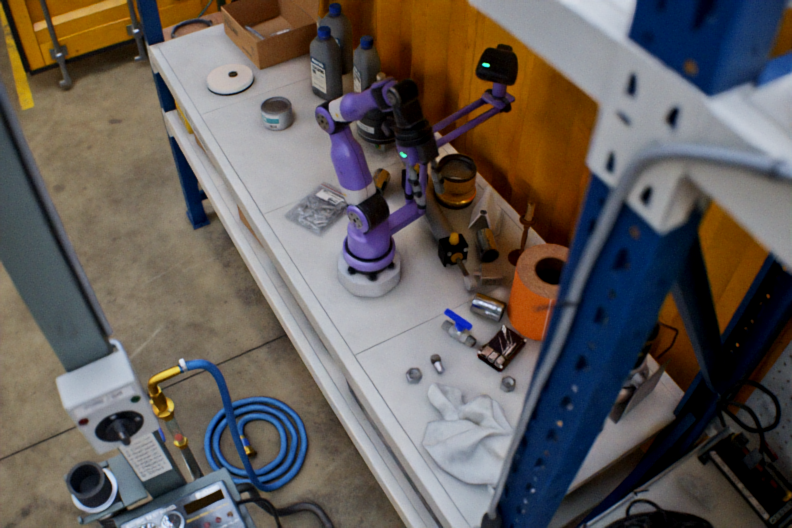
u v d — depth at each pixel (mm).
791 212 384
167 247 3006
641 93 459
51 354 2630
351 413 1801
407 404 1477
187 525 1211
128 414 990
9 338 2672
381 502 2282
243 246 2169
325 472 2351
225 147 2008
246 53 2311
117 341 1072
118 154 3412
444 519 1331
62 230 824
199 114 2113
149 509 1290
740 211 422
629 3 489
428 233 1794
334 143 1447
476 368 1536
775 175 371
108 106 3679
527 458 873
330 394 1837
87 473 1251
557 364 716
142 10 2271
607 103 494
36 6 3443
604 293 596
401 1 2196
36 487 2260
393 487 1669
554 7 503
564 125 1715
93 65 3956
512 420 1453
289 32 2229
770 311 1176
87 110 3660
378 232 1575
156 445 1188
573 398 712
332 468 2361
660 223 494
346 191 1496
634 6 434
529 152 1853
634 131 481
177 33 3575
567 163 1784
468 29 1866
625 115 482
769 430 1234
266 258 2138
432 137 1267
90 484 1249
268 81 2222
